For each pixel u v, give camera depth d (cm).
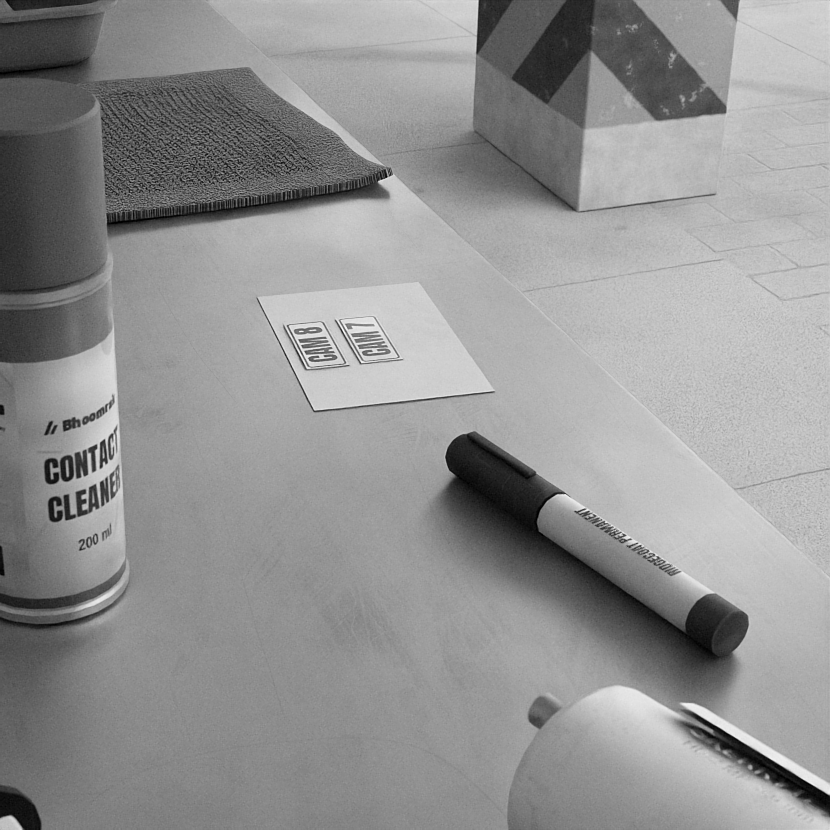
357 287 81.6
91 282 53.4
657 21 299.2
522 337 77.5
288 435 69.3
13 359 53.3
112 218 87.1
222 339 76.5
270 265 83.5
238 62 110.6
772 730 54.1
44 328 53.0
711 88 309.2
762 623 59.0
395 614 58.9
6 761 51.8
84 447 55.5
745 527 64.3
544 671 56.4
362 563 61.5
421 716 54.2
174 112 100.9
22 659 56.2
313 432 69.6
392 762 52.3
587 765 44.3
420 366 74.7
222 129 98.6
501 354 76.0
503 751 52.9
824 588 61.0
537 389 73.3
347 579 60.6
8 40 105.6
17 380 53.6
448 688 55.5
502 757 52.6
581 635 58.1
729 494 66.3
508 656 57.0
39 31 106.0
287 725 53.7
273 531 63.2
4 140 50.2
